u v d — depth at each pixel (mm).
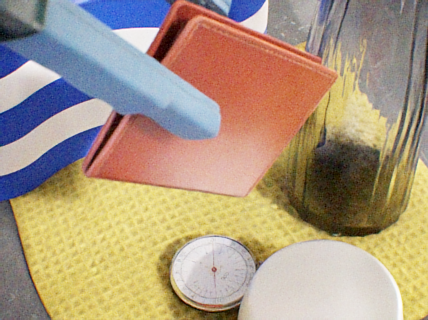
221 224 507
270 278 424
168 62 288
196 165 343
